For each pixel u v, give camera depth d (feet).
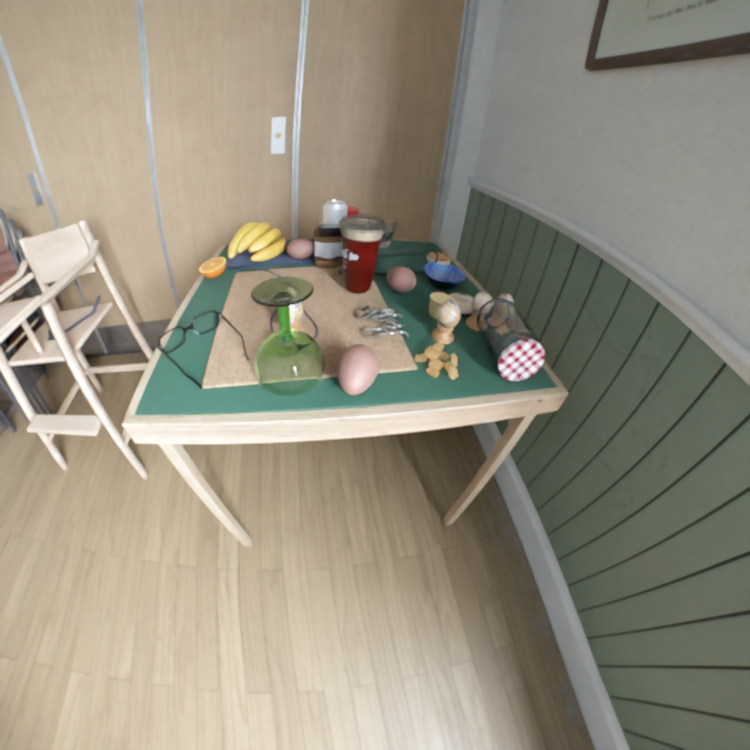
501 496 3.475
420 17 2.124
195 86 2.275
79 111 1.892
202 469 3.340
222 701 1.422
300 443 3.857
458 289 2.461
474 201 3.804
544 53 1.720
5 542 1.710
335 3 1.904
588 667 1.508
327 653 1.988
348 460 3.746
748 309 0.836
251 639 1.970
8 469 2.370
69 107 1.802
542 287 2.751
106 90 1.873
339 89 2.762
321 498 3.313
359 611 2.367
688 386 1.259
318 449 3.821
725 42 0.504
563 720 1.335
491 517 3.253
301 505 3.214
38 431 2.098
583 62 1.389
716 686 0.613
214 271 2.173
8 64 1.173
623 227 1.657
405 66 2.623
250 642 1.943
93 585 1.845
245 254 2.681
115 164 2.572
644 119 1.146
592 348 2.165
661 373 1.485
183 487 3.097
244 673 1.683
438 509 3.324
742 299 0.864
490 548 2.946
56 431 2.166
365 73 2.648
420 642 2.132
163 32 1.666
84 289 3.583
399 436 4.101
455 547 2.963
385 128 3.234
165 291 4.127
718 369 1.041
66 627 1.415
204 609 2.088
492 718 1.460
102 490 2.730
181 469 1.584
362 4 1.951
